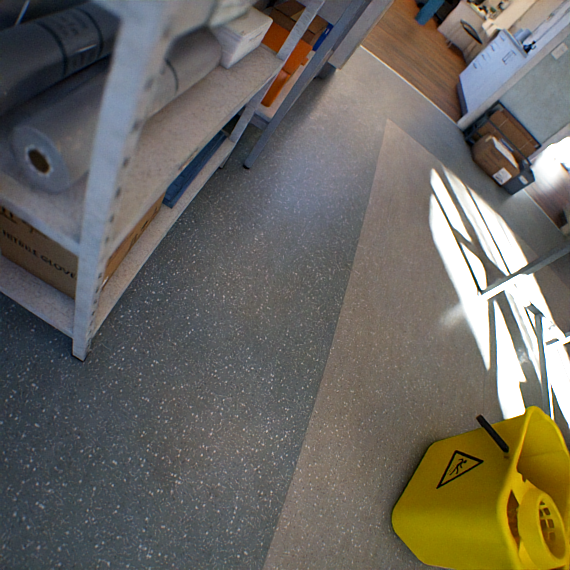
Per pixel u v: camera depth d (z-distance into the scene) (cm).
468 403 149.5
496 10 561.8
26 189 47.9
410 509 101.1
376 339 139.3
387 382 132.2
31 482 68.7
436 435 132.1
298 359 118.5
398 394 132.1
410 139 244.9
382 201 186.1
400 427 125.6
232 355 108.1
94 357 88.8
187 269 113.9
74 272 69.1
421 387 139.6
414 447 124.5
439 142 273.3
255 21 86.4
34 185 48.8
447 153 270.6
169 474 84.5
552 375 202.4
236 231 130.3
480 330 179.1
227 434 96.5
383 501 108.5
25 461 70.1
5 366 76.6
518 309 213.6
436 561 96.1
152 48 24.9
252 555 83.6
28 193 47.8
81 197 52.0
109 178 36.5
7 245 69.8
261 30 88.7
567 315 260.1
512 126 295.3
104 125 31.5
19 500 65.9
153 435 87.2
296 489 97.9
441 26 601.4
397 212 188.5
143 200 57.2
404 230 183.8
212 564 78.3
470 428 143.2
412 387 137.2
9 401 73.9
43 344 83.6
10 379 76.0
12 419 72.5
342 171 180.8
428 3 399.1
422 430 129.9
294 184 157.7
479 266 209.6
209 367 103.0
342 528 98.1
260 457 97.7
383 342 140.4
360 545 97.8
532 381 186.0
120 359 91.9
